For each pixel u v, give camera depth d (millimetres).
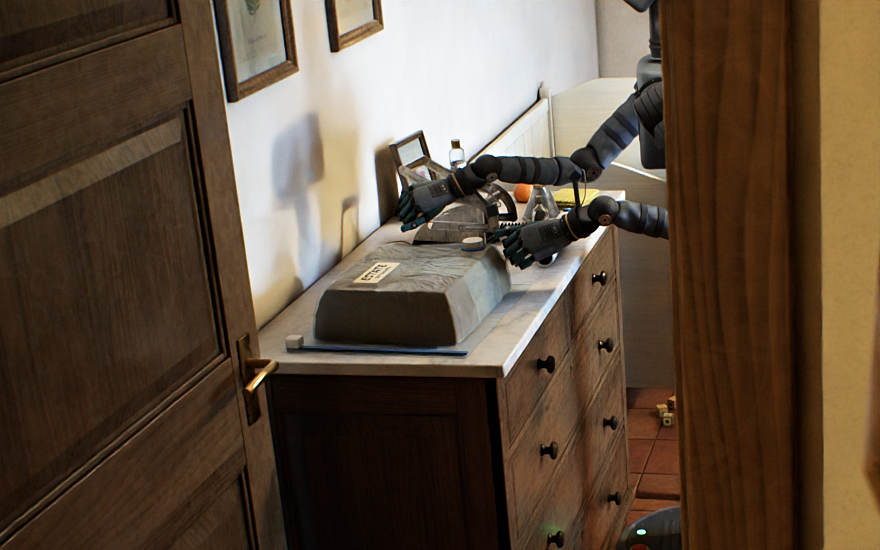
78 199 2144
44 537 2071
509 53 4955
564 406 3381
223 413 2583
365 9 3622
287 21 3158
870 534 1210
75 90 2125
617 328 3977
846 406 1177
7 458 1991
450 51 4323
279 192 3166
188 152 2473
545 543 3220
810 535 1221
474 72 4562
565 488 3401
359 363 2845
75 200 2136
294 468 2983
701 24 1084
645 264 4171
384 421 2903
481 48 4633
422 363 2819
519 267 3140
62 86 2093
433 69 4172
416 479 2927
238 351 2632
